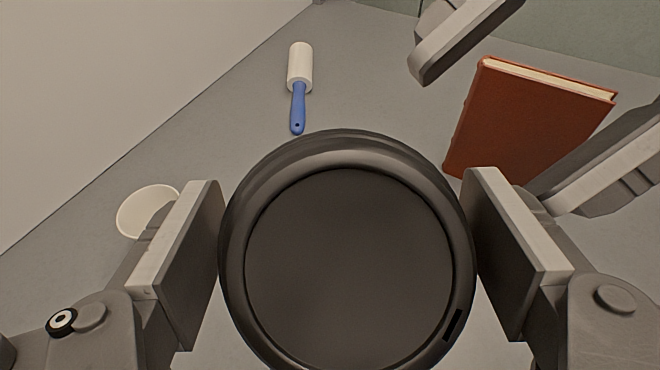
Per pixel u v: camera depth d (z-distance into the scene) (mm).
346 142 79
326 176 79
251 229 78
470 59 788
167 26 618
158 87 651
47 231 549
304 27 899
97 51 532
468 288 76
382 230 79
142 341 57
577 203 81
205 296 83
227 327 450
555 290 62
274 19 865
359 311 79
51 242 537
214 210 92
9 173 493
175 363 426
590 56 1229
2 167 483
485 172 87
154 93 648
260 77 775
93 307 57
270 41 864
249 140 656
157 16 594
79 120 549
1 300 483
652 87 707
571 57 779
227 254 78
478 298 461
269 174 78
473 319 445
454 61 106
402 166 77
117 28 544
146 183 601
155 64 627
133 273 66
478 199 85
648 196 549
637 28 1105
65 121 531
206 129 679
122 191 592
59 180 558
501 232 73
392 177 79
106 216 562
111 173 618
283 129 671
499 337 431
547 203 84
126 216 448
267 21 845
